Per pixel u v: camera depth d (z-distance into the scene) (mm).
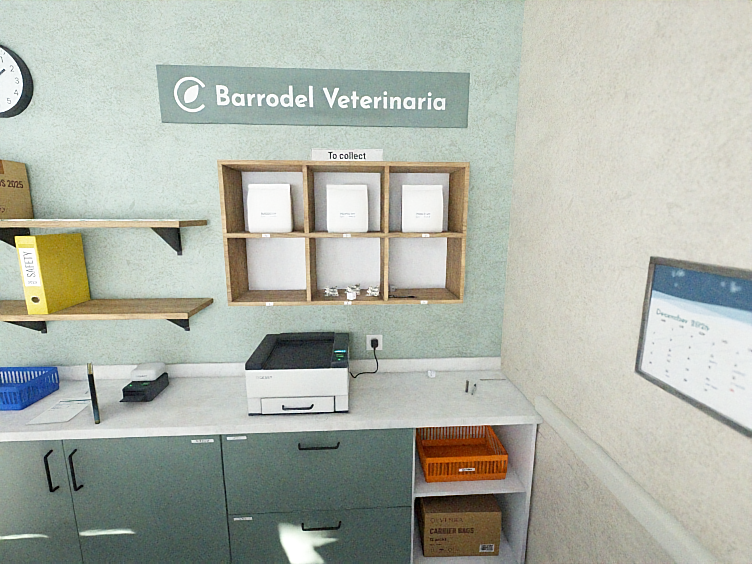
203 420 1495
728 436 777
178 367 1879
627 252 1060
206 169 1729
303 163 1492
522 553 1699
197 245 1790
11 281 1768
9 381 1751
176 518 1536
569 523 1363
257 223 1599
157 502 1517
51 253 1552
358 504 1577
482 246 1878
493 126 1772
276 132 1717
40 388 1758
